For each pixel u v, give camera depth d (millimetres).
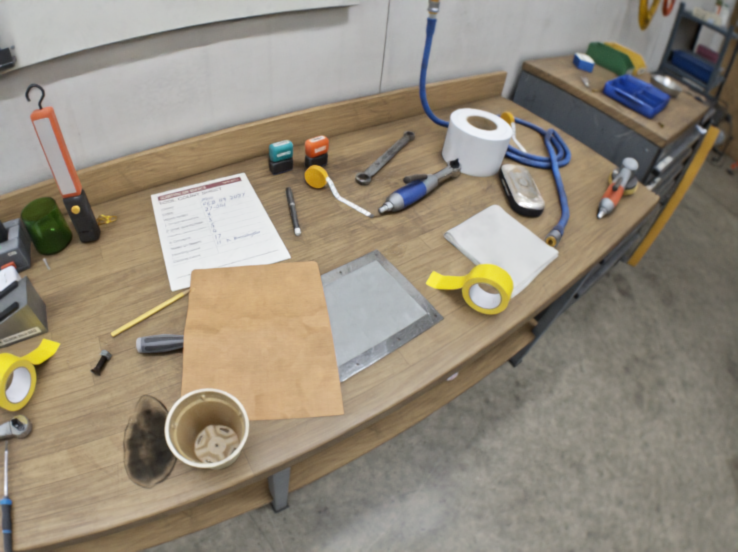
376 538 986
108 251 729
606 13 1266
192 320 587
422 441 1221
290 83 889
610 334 1429
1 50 535
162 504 398
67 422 475
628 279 1650
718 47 2388
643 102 868
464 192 824
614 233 697
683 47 2006
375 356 542
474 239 706
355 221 767
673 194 1267
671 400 1114
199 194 847
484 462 1127
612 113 924
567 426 1162
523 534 906
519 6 1033
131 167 823
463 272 654
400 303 610
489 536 929
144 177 852
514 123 1069
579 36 1269
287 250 717
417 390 500
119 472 427
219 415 462
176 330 595
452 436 1219
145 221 791
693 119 899
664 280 1605
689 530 692
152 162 838
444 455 1170
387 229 747
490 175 865
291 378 524
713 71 1527
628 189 771
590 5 1184
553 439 1137
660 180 951
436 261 678
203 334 557
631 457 997
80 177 782
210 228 765
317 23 820
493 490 1045
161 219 791
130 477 422
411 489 1096
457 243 697
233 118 884
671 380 1182
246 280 665
